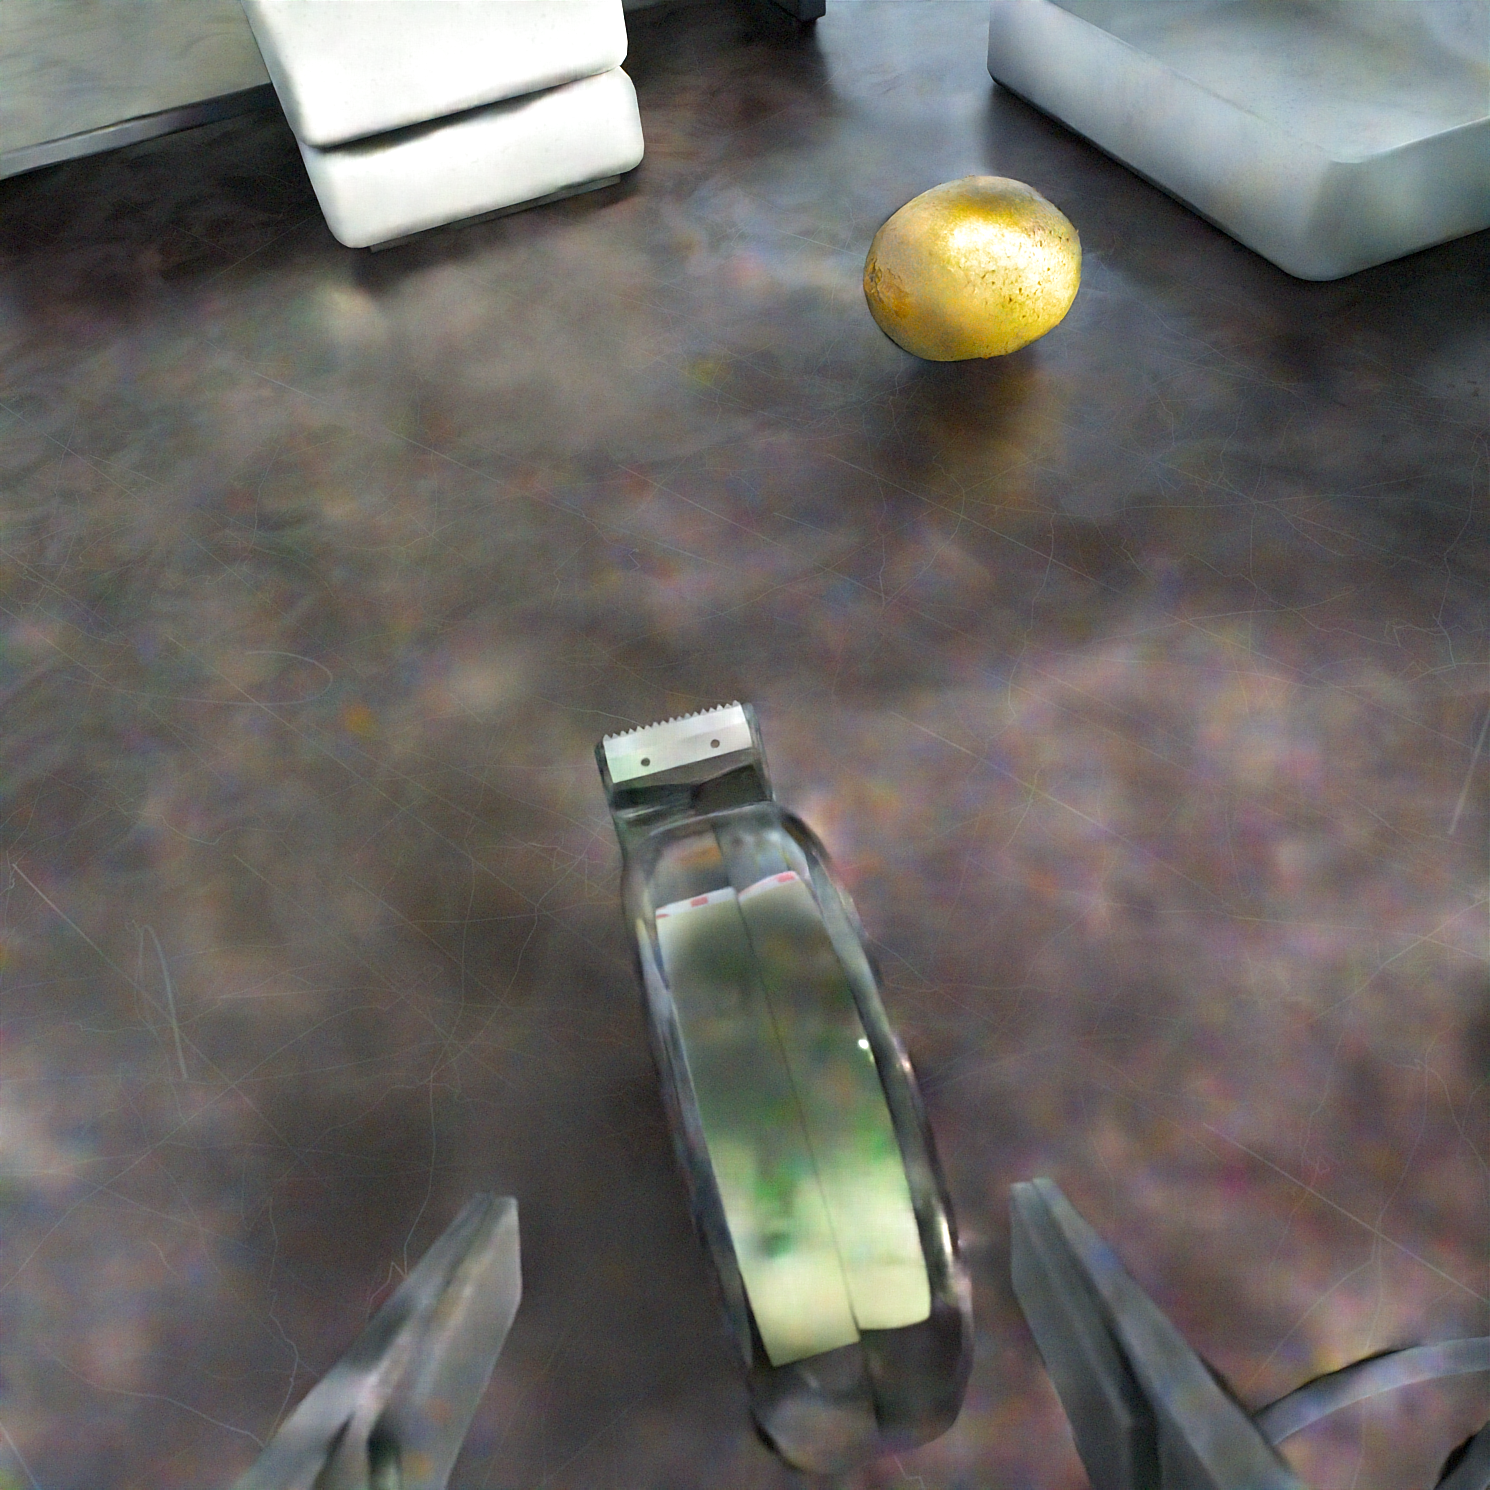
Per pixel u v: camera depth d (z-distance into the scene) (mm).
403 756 240
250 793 238
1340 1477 145
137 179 448
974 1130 177
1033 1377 155
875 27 464
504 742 239
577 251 371
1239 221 324
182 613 277
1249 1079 178
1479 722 216
